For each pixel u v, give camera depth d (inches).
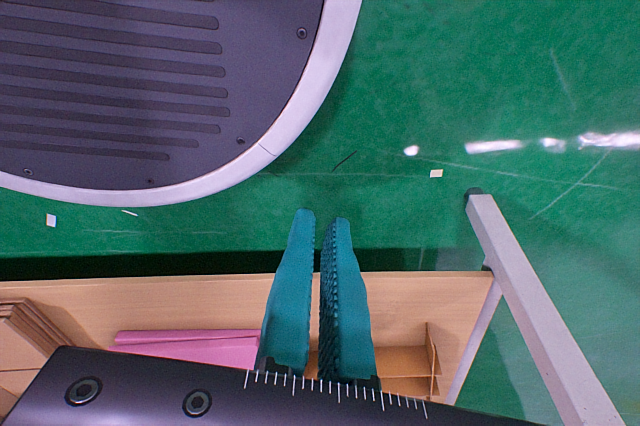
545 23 20.45
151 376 2.75
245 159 14.27
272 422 2.74
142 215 30.25
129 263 34.29
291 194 28.52
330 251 5.55
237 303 25.39
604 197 28.32
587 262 33.18
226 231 31.37
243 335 27.08
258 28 11.20
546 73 22.19
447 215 29.75
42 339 26.31
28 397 2.47
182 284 24.00
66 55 11.87
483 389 50.59
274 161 26.48
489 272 23.36
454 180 27.40
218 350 26.56
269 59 11.78
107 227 31.22
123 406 2.56
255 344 26.27
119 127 13.53
